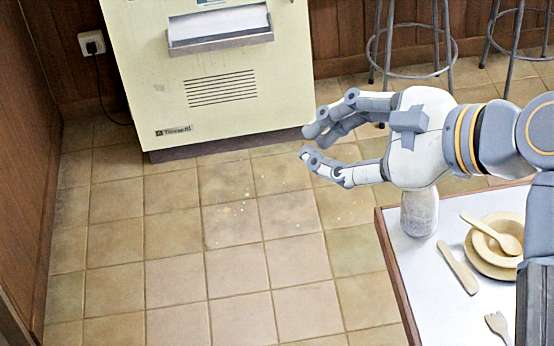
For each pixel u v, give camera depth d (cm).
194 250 249.9
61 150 291.6
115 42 238.7
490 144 58.9
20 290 220.2
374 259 240.6
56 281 245.6
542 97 56.8
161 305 235.4
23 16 268.5
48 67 286.0
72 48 281.8
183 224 258.6
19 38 259.8
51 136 284.1
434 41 288.3
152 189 271.8
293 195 263.5
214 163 278.6
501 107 59.2
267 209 260.0
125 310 235.1
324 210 257.3
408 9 291.0
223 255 247.4
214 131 270.1
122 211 265.5
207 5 234.3
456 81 299.2
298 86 261.4
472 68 304.1
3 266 209.1
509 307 115.3
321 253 244.3
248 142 280.0
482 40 304.6
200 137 271.1
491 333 112.4
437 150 62.6
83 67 288.5
